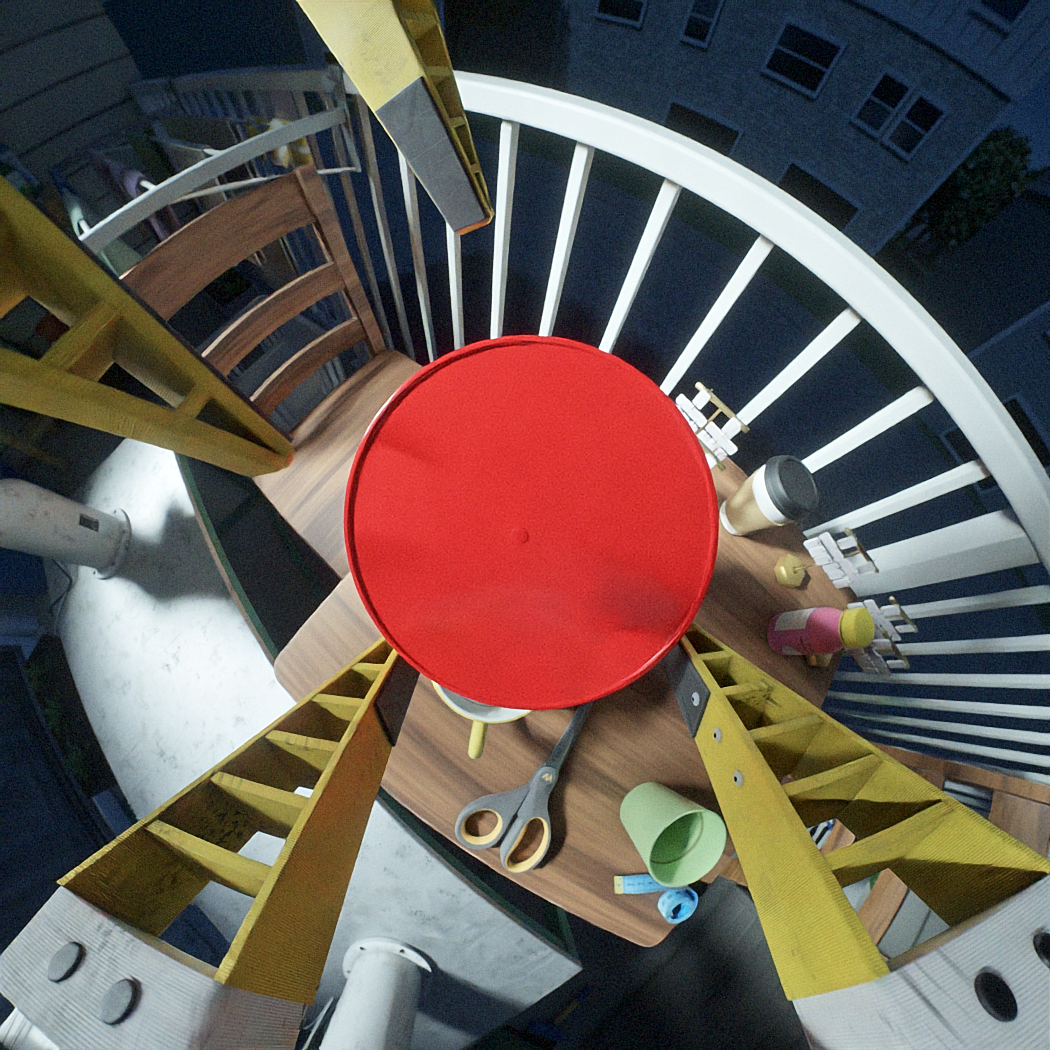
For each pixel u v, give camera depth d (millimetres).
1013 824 201
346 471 607
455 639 79
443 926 296
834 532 407
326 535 572
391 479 75
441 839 801
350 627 298
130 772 285
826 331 245
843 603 359
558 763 275
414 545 77
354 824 50
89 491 381
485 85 210
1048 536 152
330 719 68
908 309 165
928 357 174
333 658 288
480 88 214
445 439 72
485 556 75
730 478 383
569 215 327
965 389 163
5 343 533
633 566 71
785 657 332
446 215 72
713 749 61
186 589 373
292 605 935
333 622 297
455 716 288
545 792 263
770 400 353
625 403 66
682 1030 465
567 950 313
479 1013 253
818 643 264
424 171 61
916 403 217
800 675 328
